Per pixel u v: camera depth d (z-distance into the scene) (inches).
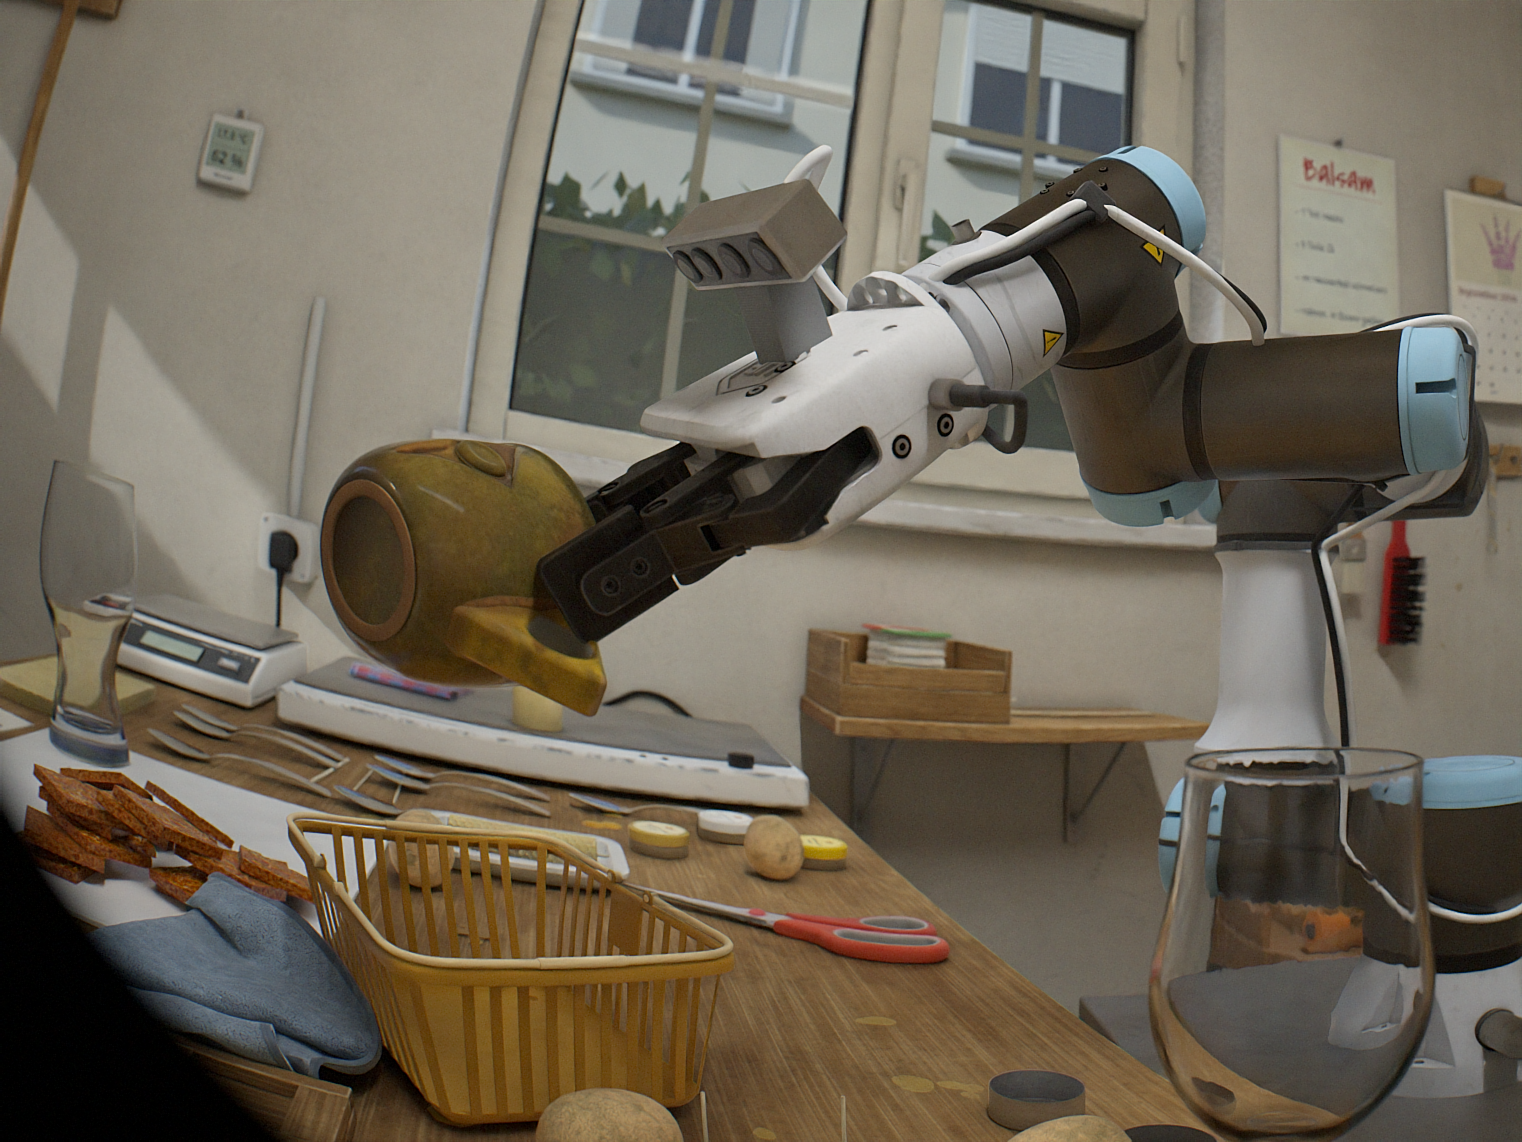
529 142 56.60
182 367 41.25
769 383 15.31
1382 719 63.29
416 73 51.30
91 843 10.90
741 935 21.46
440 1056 10.91
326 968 10.96
